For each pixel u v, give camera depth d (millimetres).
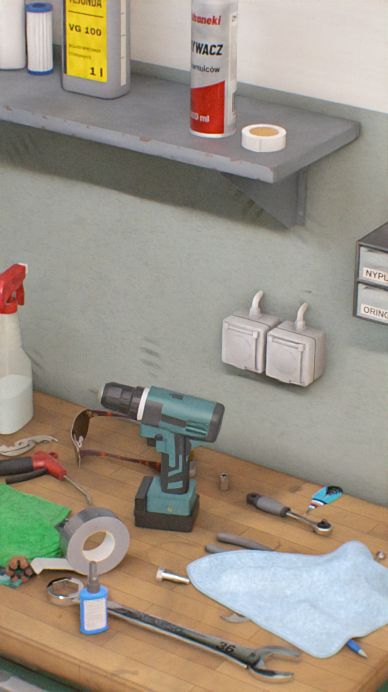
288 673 2366
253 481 2843
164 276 2883
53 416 3033
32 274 3047
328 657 2415
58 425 3005
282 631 2466
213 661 2405
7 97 2656
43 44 2737
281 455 2876
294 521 2734
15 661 2545
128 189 2862
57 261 3003
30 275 3050
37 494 2800
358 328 2703
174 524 2698
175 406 2629
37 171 2958
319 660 2409
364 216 2626
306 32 2570
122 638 2452
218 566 2613
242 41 2638
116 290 2952
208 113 2483
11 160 2982
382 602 2496
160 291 2899
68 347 3059
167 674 2378
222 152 2443
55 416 3033
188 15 2676
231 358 2790
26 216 3007
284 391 2827
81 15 2610
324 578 2544
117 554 2595
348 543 2604
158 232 2858
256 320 2773
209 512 2756
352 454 2794
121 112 2594
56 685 2514
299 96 2616
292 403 2826
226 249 2793
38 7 2740
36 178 2965
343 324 2716
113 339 2994
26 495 2762
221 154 2435
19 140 2956
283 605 2520
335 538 2690
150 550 2656
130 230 2889
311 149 2465
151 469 2874
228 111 2489
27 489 2813
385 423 2737
